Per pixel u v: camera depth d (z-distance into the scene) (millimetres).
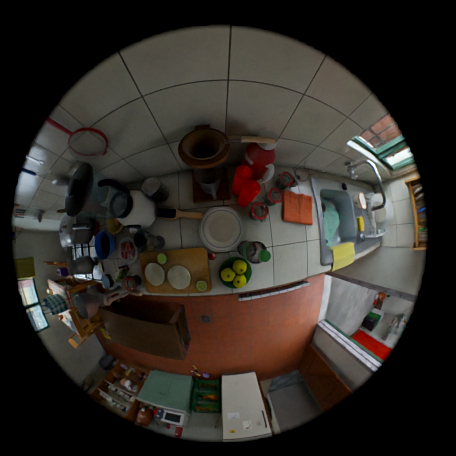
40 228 494
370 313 1271
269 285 513
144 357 1343
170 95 157
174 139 320
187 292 497
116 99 106
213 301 1394
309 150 373
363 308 1345
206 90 161
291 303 1387
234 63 88
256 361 1344
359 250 504
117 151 283
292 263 516
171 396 749
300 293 1390
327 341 985
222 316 1385
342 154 328
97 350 1131
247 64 88
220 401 868
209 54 65
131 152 317
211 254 510
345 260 502
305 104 164
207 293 513
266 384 1300
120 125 189
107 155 277
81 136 139
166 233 523
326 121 195
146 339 939
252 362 1344
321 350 1022
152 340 940
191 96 173
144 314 1226
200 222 505
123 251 489
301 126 254
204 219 507
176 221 525
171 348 937
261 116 246
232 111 233
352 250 505
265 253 275
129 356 1336
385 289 376
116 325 943
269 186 529
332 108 136
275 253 519
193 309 1390
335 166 446
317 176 532
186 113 225
